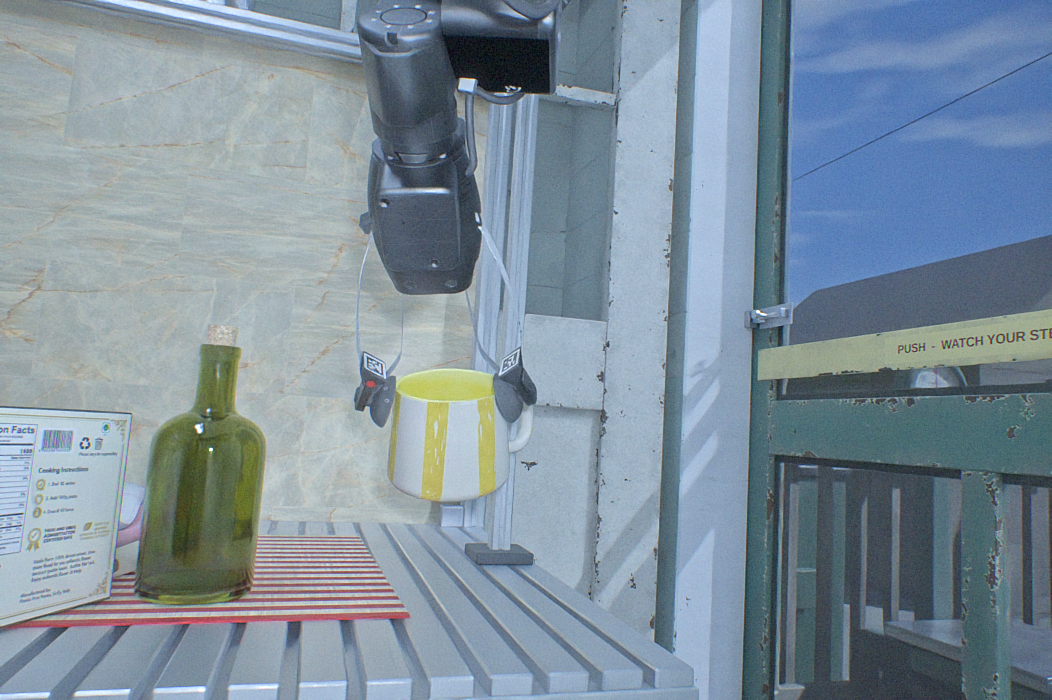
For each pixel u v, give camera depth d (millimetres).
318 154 983
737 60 1461
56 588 456
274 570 624
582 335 1280
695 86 1423
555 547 1245
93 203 896
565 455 1264
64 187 888
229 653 443
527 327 1254
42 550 445
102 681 354
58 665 372
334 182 986
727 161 1433
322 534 840
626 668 424
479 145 1053
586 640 476
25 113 883
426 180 366
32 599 440
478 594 588
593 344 1285
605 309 1309
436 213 370
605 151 1829
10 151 874
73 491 466
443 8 322
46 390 864
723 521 1363
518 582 643
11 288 863
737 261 1421
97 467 484
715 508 1360
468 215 411
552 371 1259
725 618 1348
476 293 1024
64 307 877
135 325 899
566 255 2030
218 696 375
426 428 524
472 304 1029
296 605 513
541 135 2050
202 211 933
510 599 609
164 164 924
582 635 487
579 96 1328
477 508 979
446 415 521
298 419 946
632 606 1261
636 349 1306
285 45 971
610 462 1273
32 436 436
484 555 715
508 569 700
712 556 1349
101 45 914
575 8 2119
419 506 983
